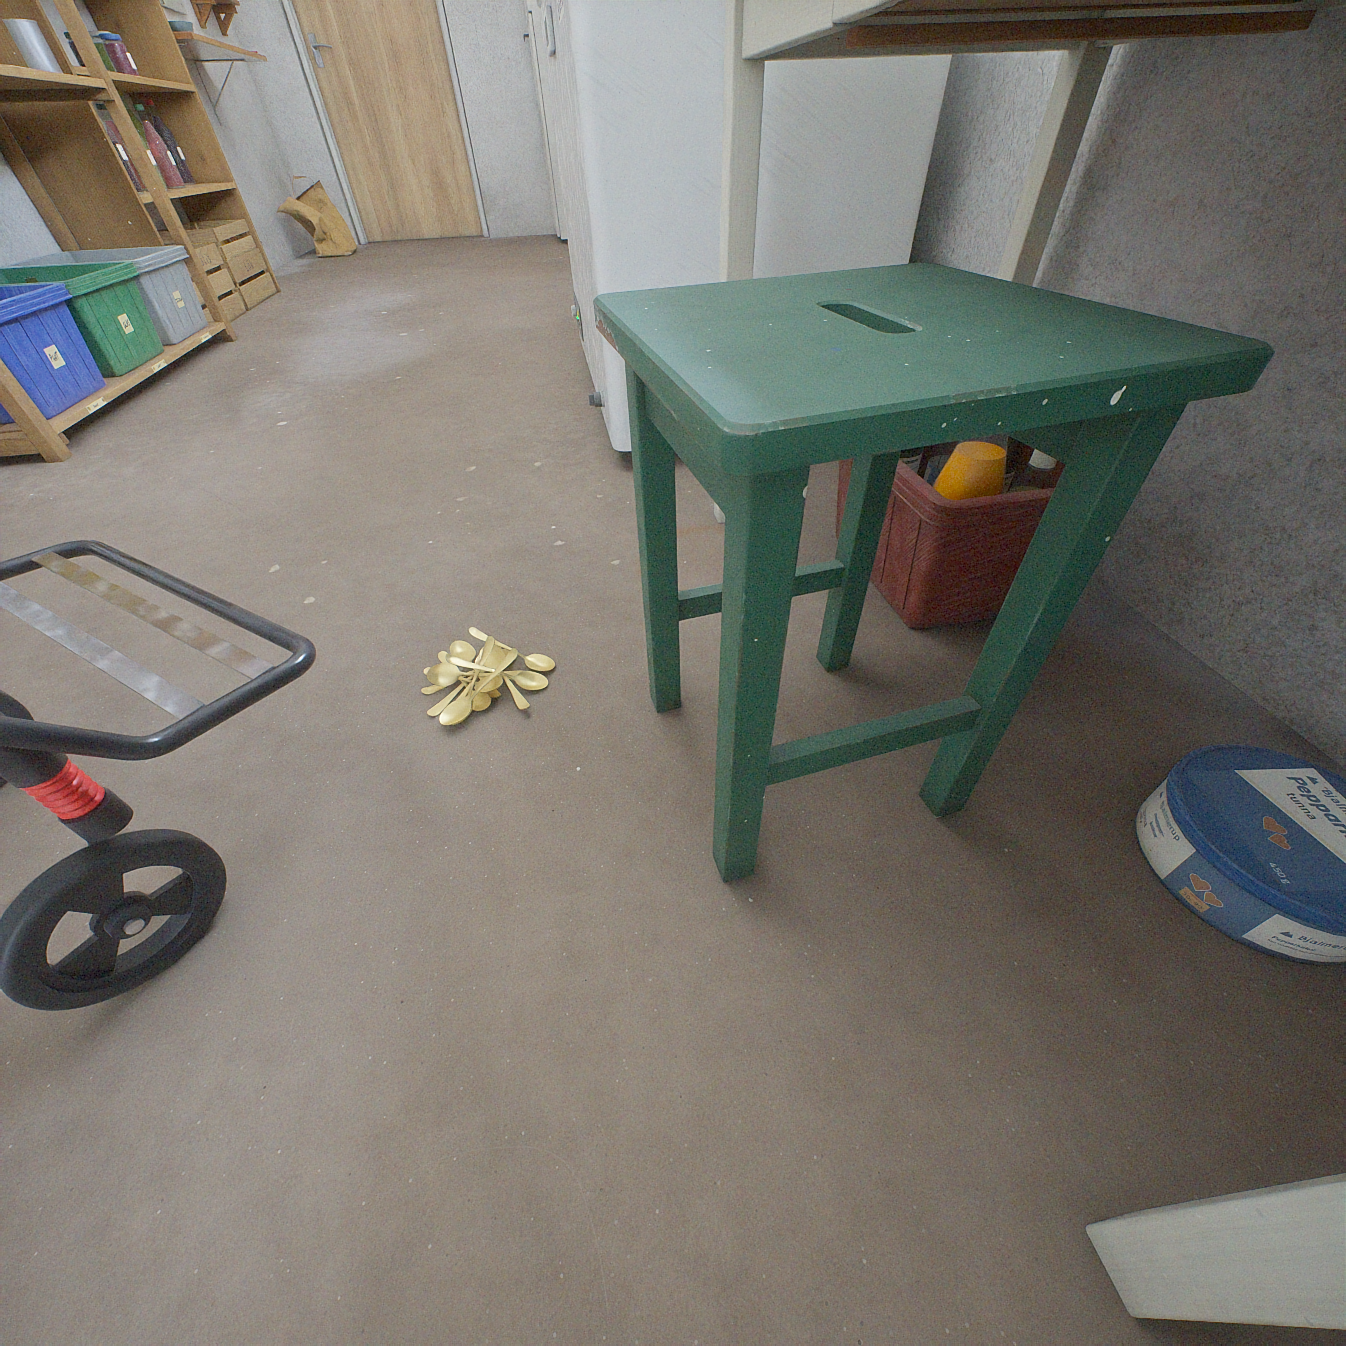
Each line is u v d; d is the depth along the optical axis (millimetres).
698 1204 409
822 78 929
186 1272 394
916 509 738
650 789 669
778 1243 394
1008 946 530
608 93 894
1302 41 607
